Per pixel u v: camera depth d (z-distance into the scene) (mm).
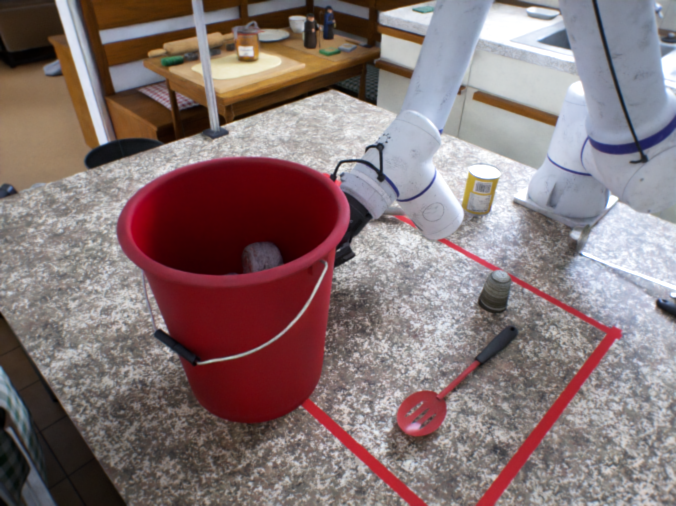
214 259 831
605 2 754
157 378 830
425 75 951
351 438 754
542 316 973
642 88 855
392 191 881
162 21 2450
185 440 744
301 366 724
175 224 745
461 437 762
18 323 917
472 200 1224
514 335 915
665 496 699
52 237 1123
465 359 882
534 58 1672
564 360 887
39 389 1627
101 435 746
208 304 578
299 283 600
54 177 2683
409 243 1146
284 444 744
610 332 944
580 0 767
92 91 2361
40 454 811
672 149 930
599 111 919
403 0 2555
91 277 1022
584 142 1089
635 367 880
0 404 702
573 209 1207
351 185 873
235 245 836
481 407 805
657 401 824
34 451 784
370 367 862
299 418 779
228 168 757
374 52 2165
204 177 749
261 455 729
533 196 1271
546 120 1723
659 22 1872
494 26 1909
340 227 620
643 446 759
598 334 939
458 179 1387
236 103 1829
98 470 1420
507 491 698
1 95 3547
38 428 1518
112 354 867
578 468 728
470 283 1043
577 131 1112
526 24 1949
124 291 992
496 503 684
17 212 1196
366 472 713
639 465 735
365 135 1591
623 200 1017
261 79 1842
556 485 707
